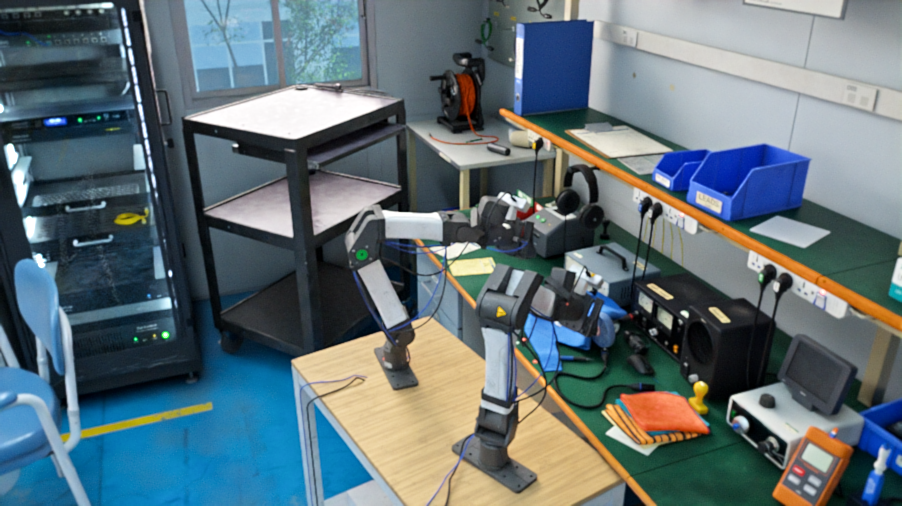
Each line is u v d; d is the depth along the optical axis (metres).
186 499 2.423
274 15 3.307
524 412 1.773
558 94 2.677
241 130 2.614
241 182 3.519
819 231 1.691
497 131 3.427
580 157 2.321
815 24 1.826
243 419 2.805
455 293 2.450
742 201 1.747
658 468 1.533
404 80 3.620
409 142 3.596
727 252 2.260
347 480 2.502
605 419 1.682
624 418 1.664
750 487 1.480
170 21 3.132
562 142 2.361
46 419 1.851
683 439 1.610
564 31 2.587
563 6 2.881
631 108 2.603
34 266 2.072
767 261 1.609
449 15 3.575
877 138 1.717
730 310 1.727
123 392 2.966
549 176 3.163
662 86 2.423
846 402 1.732
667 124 2.431
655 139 2.377
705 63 2.190
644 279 2.129
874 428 1.534
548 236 2.406
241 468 2.558
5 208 2.443
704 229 1.802
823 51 1.817
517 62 2.606
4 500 2.420
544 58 2.598
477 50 3.699
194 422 2.790
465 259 2.456
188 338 2.868
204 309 3.583
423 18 3.533
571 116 2.646
